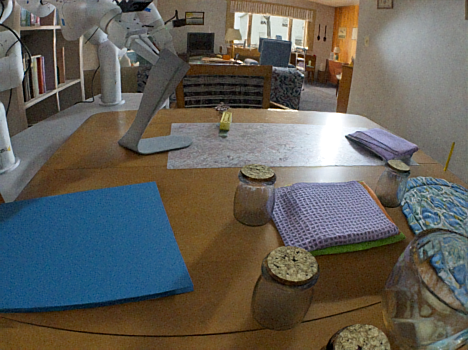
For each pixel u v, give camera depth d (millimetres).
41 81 1125
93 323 232
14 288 236
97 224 362
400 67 1925
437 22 1354
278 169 564
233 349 226
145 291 271
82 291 257
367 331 161
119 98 1207
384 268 320
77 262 294
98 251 316
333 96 5520
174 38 6677
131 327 237
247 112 942
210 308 269
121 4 511
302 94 5308
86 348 204
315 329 246
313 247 338
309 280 218
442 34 1344
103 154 590
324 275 315
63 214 373
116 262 304
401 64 1903
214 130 752
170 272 300
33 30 920
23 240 309
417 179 552
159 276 293
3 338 181
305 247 341
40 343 193
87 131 727
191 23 6514
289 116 934
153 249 331
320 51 7205
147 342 224
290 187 482
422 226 395
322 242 339
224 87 1377
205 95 1361
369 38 2300
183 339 232
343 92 3220
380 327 239
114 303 260
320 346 226
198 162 572
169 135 692
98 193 433
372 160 640
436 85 1538
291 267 223
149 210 402
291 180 526
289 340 235
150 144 637
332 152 665
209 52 6506
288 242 358
